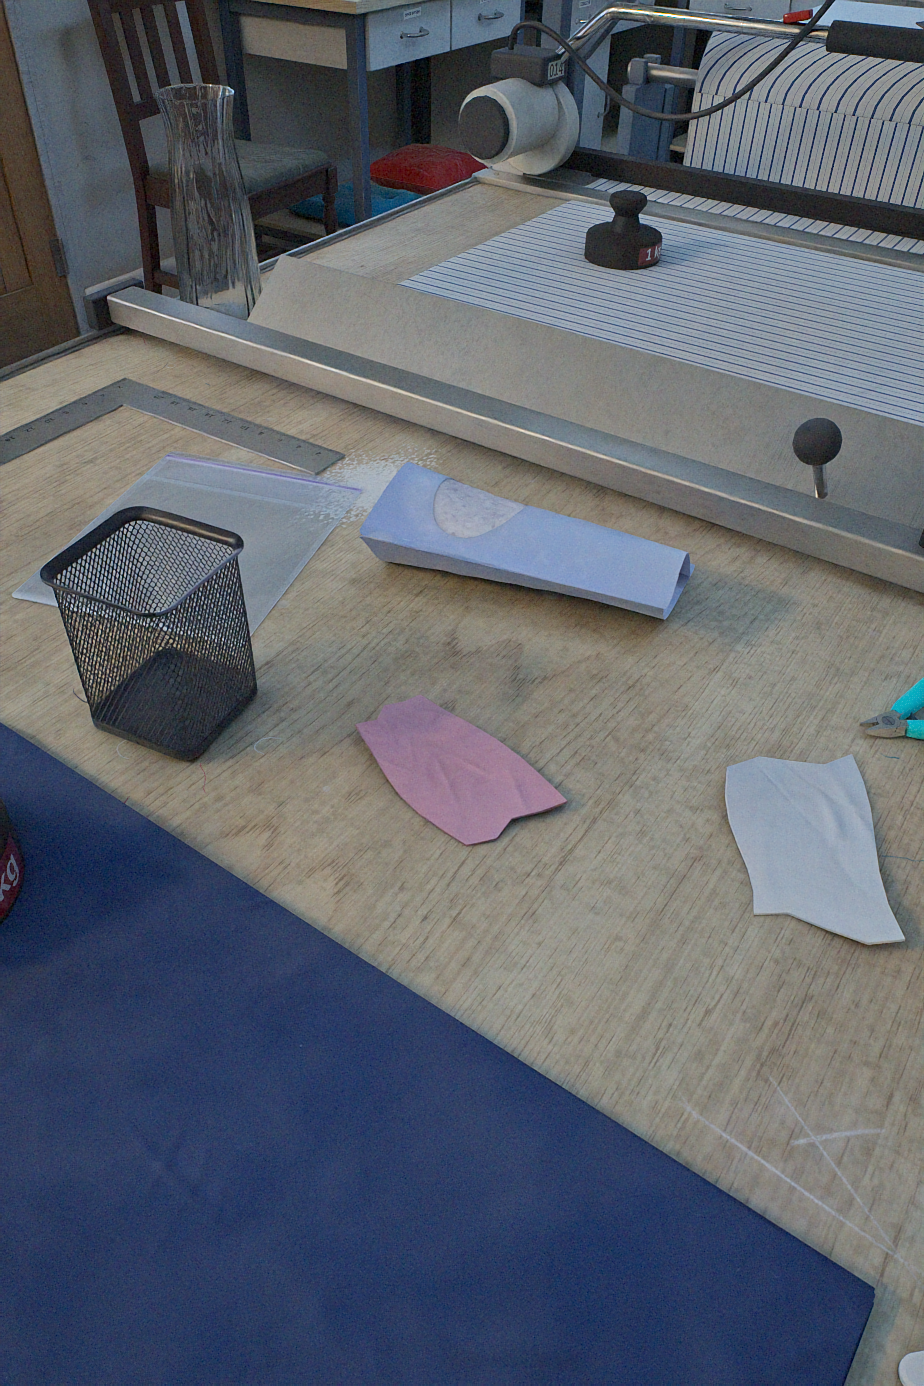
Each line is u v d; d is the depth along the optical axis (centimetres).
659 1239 37.7
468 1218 38.1
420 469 69.7
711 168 158.0
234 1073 42.3
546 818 54.0
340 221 335.5
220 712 59.1
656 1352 34.9
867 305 107.6
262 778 55.9
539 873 51.3
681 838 53.1
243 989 45.2
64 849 51.0
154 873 50.0
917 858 52.3
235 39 311.6
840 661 64.2
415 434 85.9
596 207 131.6
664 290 110.0
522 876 51.1
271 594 68.6
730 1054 44.0
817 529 69.3
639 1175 39.4
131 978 45.6
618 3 122.6
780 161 152.1
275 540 73.5
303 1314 35.7
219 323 93.3
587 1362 34.7
